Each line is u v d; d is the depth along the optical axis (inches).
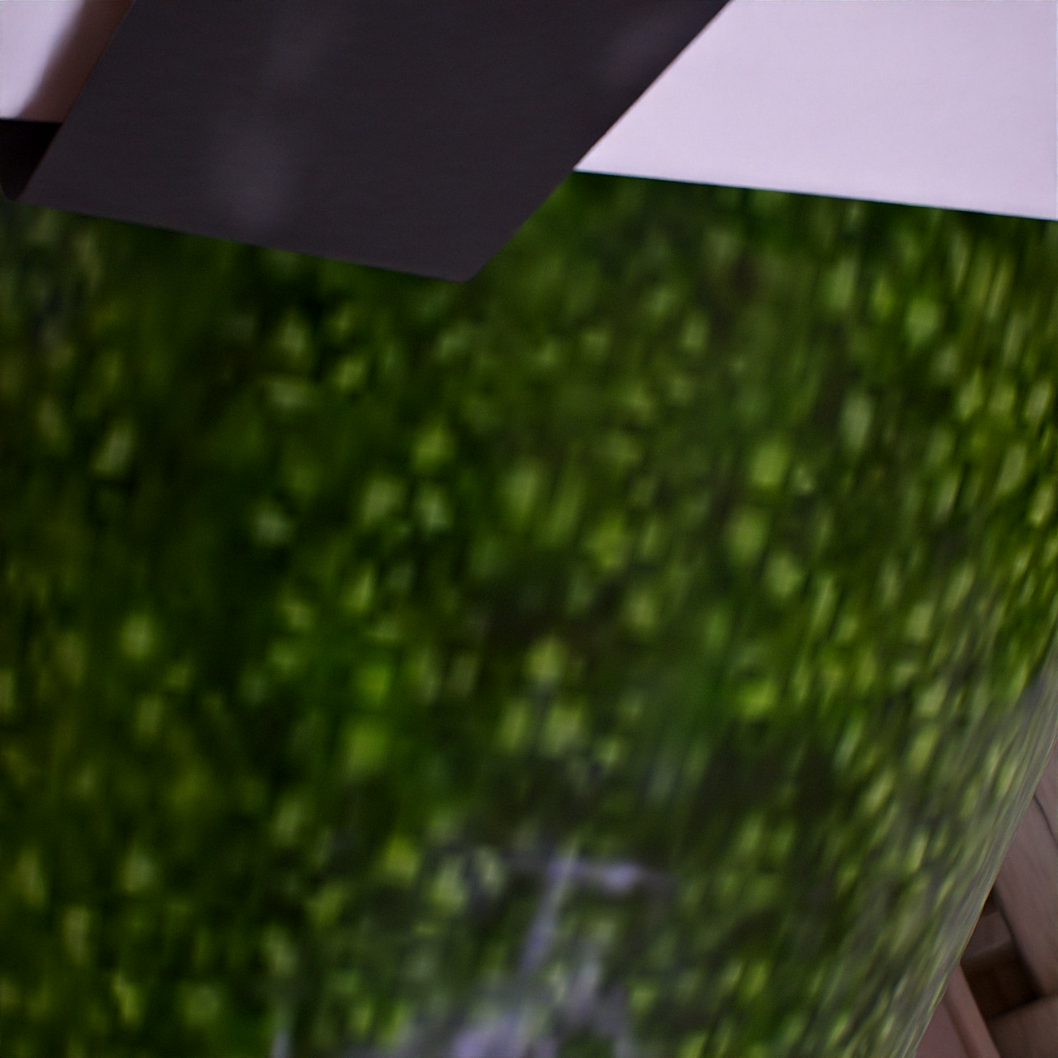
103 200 2.62
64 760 3.89
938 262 4.06
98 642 3.86
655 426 3.90
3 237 3.86
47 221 3.84
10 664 3.89
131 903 3.92
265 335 3.80
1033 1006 31.97
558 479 3.87
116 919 3.92
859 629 4.11
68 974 3.95
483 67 2.40
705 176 2.72
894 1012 4.54
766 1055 4.29
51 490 3.85
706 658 3.99
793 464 3.99
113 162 2.55
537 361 3.84
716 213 3.89
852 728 4.16
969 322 4.11
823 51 2.51
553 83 2.42
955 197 2.76
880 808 4.25
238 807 3.88
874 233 4.00
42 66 2.49
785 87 2.56
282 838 3.90
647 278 3.87
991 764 4.45
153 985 3.95
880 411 4.05
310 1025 3.97
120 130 2.50
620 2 2.30
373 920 3.94
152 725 3.87
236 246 3.80
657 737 3.99
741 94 2.57
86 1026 3.97
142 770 3.88
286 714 3.86
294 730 3.87
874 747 4.20
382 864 3.92
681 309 3.89
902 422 4.07
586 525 3.89
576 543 3.89
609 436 3.88
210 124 2.49
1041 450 4.28
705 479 3.94
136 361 3.82
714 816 4.07
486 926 3.98
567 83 2.42
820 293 3.97
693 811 4.05
